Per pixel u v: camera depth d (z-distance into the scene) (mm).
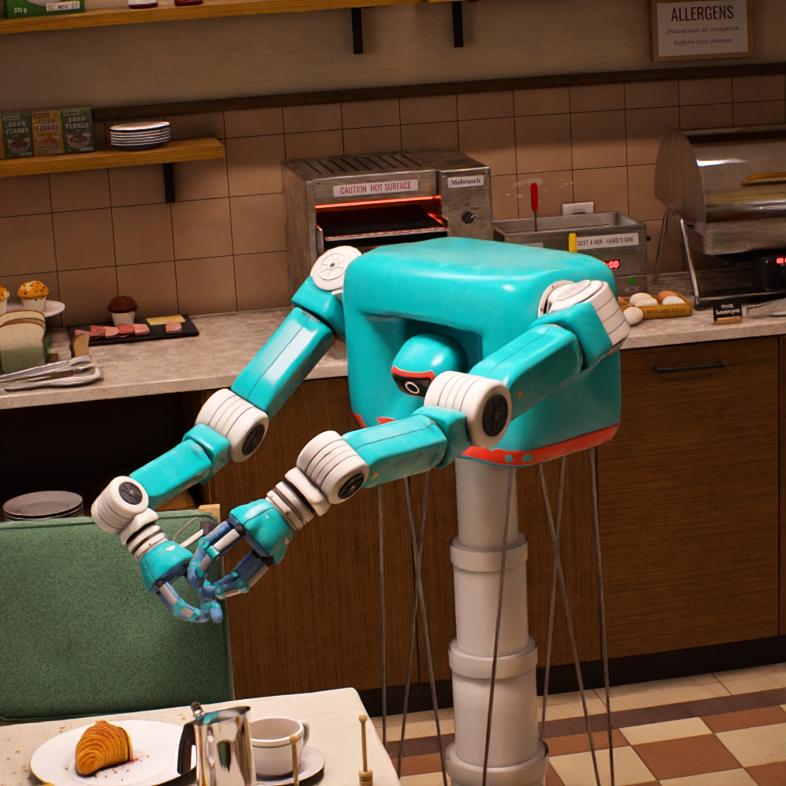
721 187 4837
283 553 2466
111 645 3446
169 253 5081
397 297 3106
